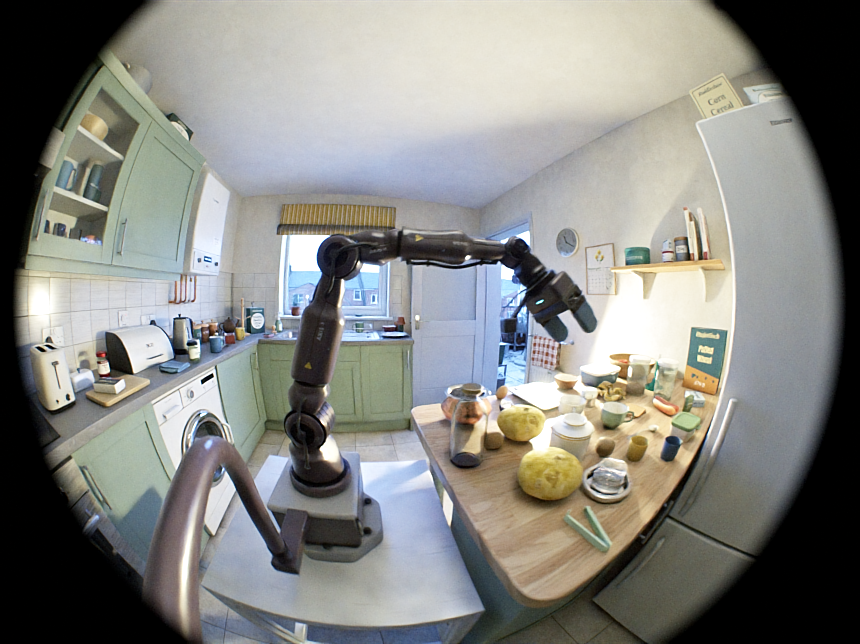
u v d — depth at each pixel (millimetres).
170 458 442
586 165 1261
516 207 2117
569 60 582
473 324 2727
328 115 1100
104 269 316
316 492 313
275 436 1658
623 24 243
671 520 230
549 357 1609
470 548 323
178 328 903
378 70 791
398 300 2590
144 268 585
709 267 528
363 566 274
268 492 426
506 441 534
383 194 2447
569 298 359
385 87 923
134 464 230
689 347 614
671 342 787
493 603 194
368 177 2027
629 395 685
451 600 199
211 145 1016
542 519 262
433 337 2608
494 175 1938
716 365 461
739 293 219
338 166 1770
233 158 1284
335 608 152
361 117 1168
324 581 211
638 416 507
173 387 580
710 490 163
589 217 1318
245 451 1158
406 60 736
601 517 224
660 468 274
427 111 1144
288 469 374
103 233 275
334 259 331
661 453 307
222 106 714
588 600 279
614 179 1069
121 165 268
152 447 364
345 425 1959
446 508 1110
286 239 2349
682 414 375
